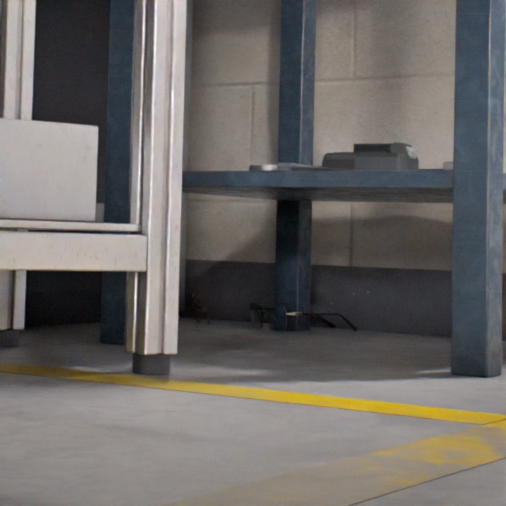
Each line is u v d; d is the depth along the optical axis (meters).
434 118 2.220
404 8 2.265
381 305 2.249
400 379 1.462
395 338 2.094
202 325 2.255
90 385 1.308
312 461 0.899
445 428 1.084
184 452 0.919
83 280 2.223
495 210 1.540
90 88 2.246
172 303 1.435
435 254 2.202
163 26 1.443
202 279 2.451
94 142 1.476
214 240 2.444
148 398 1.217
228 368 1.521
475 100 1.542
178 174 1.446
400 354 1.793
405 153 1.822
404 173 1.587
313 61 2.231
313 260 2.327
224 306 2.421
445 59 2.217
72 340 1.854
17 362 1.519
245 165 2.418
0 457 0.878
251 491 0.782
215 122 2.461
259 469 0.861
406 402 1.252
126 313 1.798
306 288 2.200
